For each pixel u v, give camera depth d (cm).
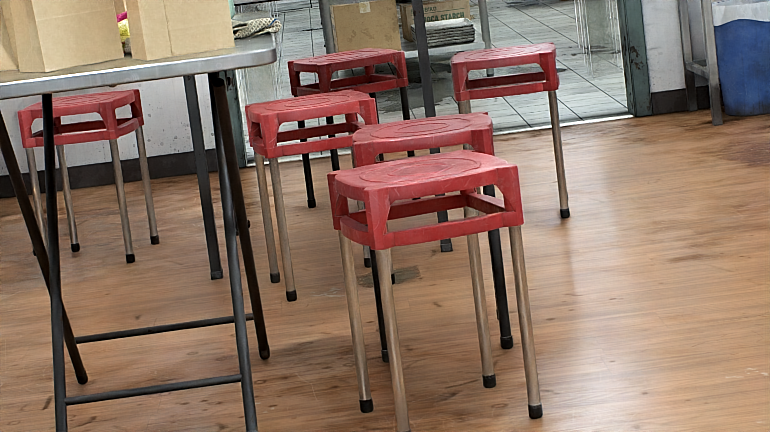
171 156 709.9
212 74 399.1
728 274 443.8
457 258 499.7
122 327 467.5
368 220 335.9
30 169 549.8
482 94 530.8
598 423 341.8
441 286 468.9
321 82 574.4
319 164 695.6
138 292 507.2
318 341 428.5
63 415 353.8
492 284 464.1
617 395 357.6
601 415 346.3
